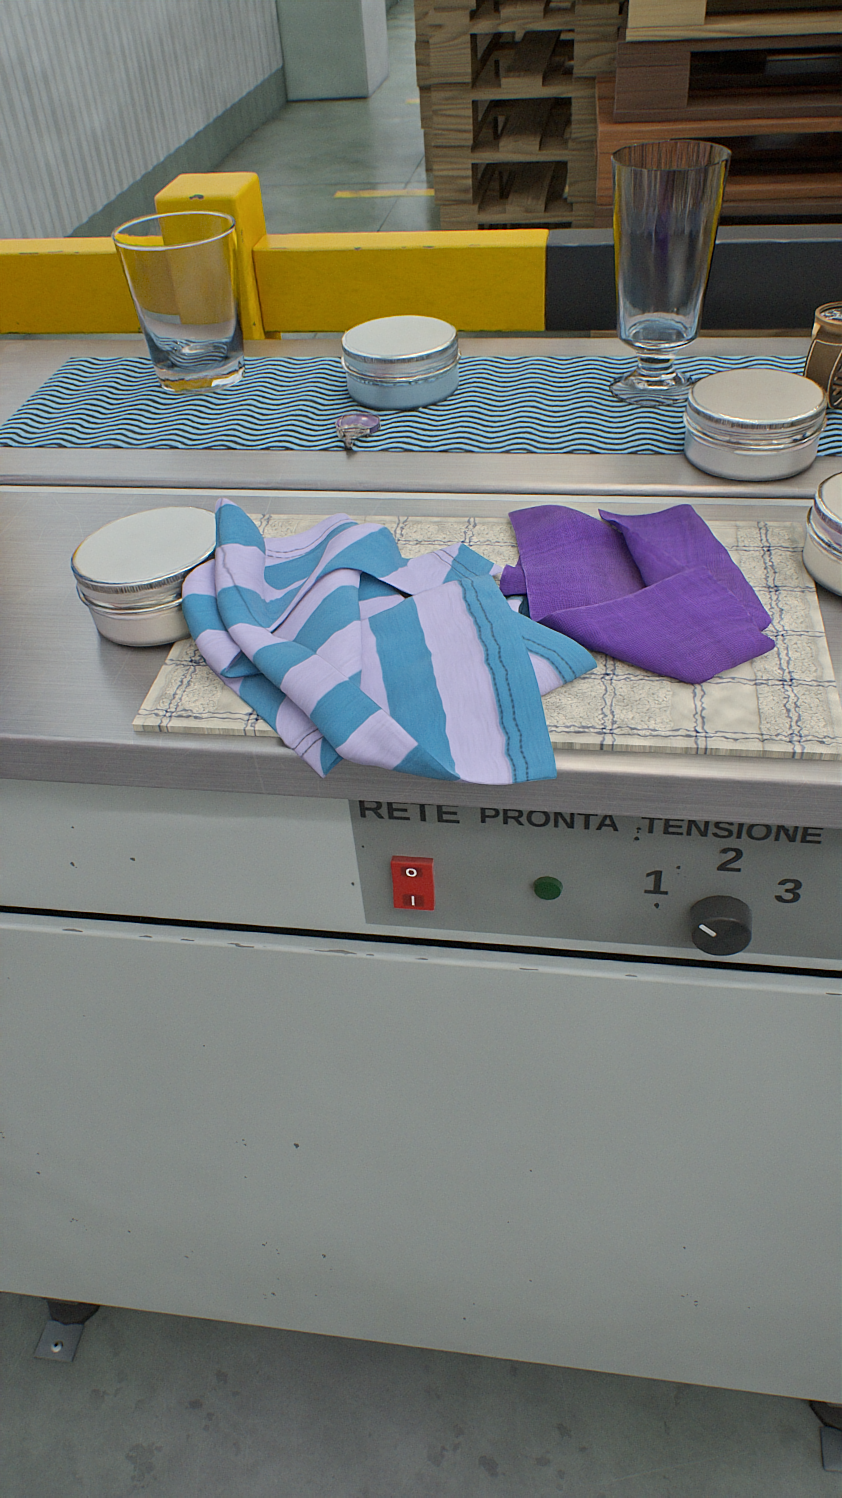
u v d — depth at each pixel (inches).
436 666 21.04
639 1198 29.78
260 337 38.37
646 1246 31.41
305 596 22.50
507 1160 29.53
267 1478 40.09
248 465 29.76
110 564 23.09
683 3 86.77
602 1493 39.10
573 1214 30.86
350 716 19.84
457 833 22.56
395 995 25.60
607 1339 35.69
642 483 27.70
